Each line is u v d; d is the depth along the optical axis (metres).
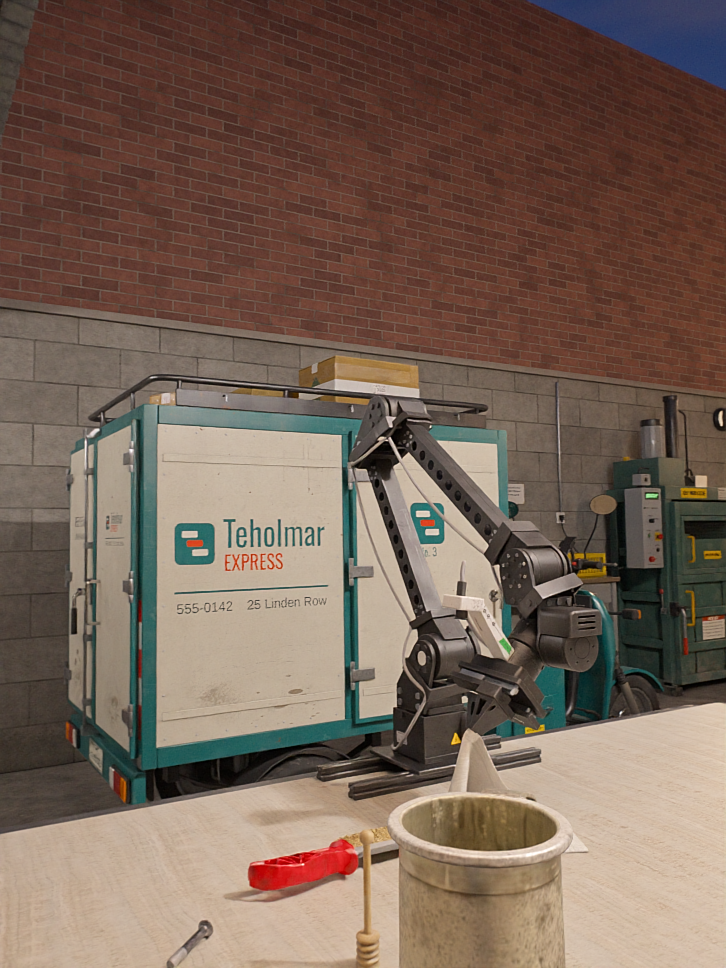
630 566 5.748
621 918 0.728
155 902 0.774
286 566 2.531
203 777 3.217
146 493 2.310
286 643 2.513
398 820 0.447
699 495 6.001
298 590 2.547
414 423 1.254
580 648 0.946
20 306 4.157
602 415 6.423
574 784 1.119
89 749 2.757
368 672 2.620
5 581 4.064
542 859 0.400
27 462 4.154
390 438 1.252
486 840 0.485
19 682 4.067
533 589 0.974
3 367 4.123
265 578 2.490
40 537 4.164
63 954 0.679
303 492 2.579
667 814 0.995
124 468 2.402
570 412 6.237
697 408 7.059
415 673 1.161
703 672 5.844
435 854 0.403
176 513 2.356
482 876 0.400
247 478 2.481
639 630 6.057
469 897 0.401
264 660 2.471
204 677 2.368
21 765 4.048
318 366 2.961
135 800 2.276
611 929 0.708
